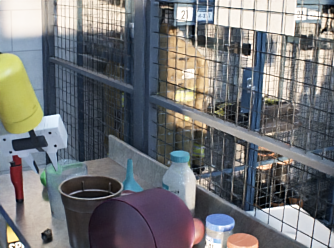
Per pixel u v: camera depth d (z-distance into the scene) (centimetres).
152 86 171.6
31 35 253.0
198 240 131.0
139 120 177.5
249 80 254.5
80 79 269.3
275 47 338.2
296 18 261.7
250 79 254.7
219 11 139.5
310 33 352.1
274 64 341.3
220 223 124.5
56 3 255.5
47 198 160.3
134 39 175.7
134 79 179.1
